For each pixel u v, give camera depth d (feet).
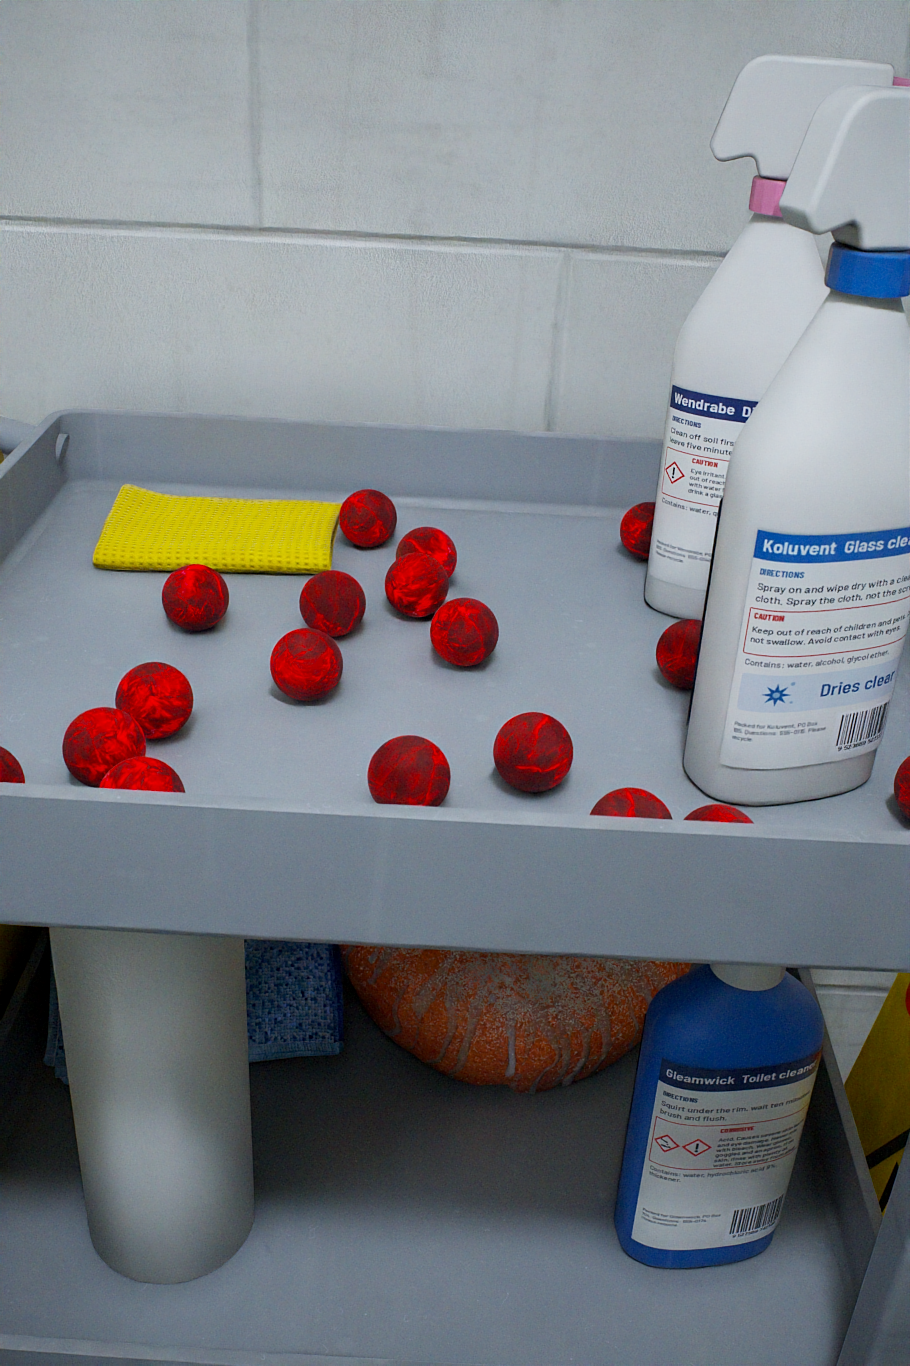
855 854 1.641
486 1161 2.765
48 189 2.859
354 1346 2.377
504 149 2.801
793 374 1.753
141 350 3.023
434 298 2.953
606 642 2.455
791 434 1.743
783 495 1.763
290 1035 2.960
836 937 1.702
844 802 2.024
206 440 2.956
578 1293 2.496
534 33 2.692
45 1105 2.834
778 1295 2.510
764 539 1.794
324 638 2.171
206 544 2.654
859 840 1.633
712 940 1.709
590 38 2.694
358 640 2.414
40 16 2.696
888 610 1.888
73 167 2.836
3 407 3.093
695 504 2.436
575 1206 2.674
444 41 2.704
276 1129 2.812
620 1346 2.402
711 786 1.997
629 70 2.721
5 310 2.985
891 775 2.098
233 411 3.086
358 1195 2.673
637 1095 2.437
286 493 3.006
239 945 2.255
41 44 2.721
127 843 1.660
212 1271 2.499
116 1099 2.245
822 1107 2.818
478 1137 2.821
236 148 2.812
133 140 2.808
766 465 1.763
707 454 2.387
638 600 2.621
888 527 1.817
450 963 2.798
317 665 2.145
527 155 2.805
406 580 2.434
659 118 2.763
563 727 1.978
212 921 1.714
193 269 2.934
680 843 1.639
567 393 3.047
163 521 2.755
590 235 2.880
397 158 2.814
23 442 2.736
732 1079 2.306
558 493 2.995
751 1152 2.406
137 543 2.642
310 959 3.058
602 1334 2.422
